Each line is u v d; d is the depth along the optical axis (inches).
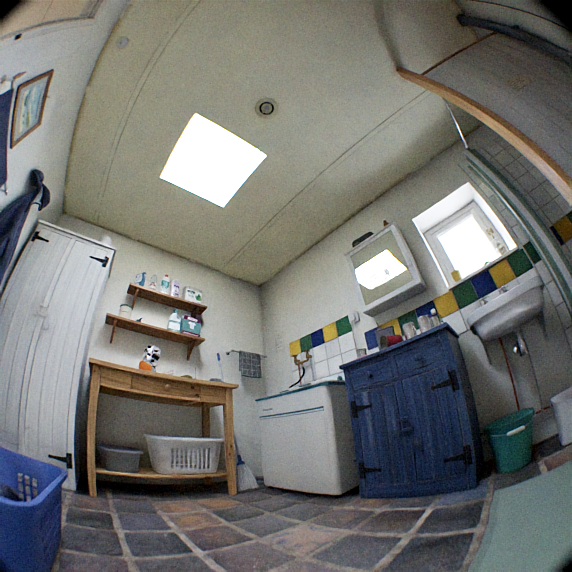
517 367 35.36
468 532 12.58
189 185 75.00
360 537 21.83
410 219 69.70
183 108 49.25
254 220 89.02
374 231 80.48
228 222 88.50
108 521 21.19
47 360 38.82
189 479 62.05
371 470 40.74
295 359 89.35
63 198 62.44
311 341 89.15
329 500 42.26
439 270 58.91
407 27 28.29
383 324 68.23
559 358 26.72
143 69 36.09
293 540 24.17
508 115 18.77
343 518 30.44
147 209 77.22
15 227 29.13
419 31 28.35
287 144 63.39
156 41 30.19
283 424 62.10
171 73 39.51
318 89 48.45
